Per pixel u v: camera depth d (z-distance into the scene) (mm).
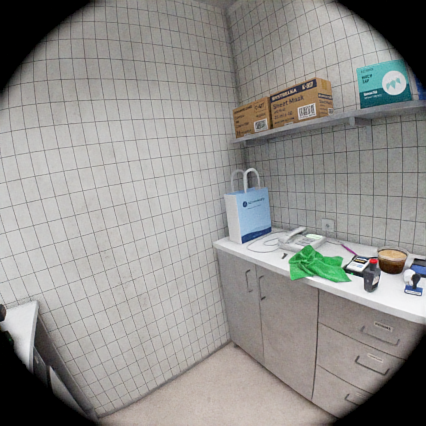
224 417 1062
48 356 893
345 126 945
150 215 1169
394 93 647
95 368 1052
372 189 919
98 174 997
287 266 935
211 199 1396
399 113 714
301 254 928
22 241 833
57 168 891
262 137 1203
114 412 1118
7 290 800
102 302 1058
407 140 753
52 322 921
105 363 1084
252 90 1328
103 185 1015
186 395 1230
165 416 1096
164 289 1262
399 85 624
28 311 783
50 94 834
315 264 839
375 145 862
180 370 1385
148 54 1062
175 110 1190
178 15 1124
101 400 1073
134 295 1157
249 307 1239
